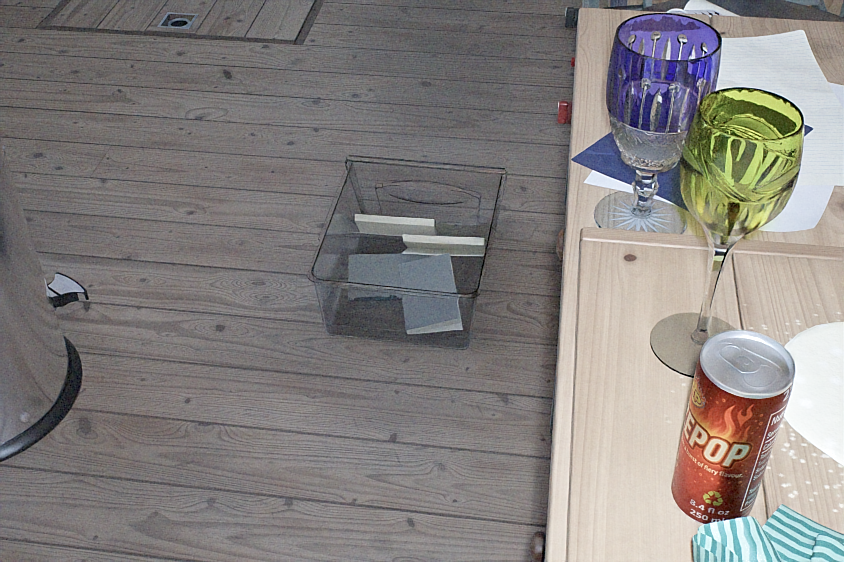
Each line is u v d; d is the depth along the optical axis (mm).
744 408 575
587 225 923
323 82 2767
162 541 1649
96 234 2264
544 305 2075
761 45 1178
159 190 2390
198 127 2599
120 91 2739
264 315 2058
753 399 571
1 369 1701
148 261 2192
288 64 2845
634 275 836
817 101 1082
